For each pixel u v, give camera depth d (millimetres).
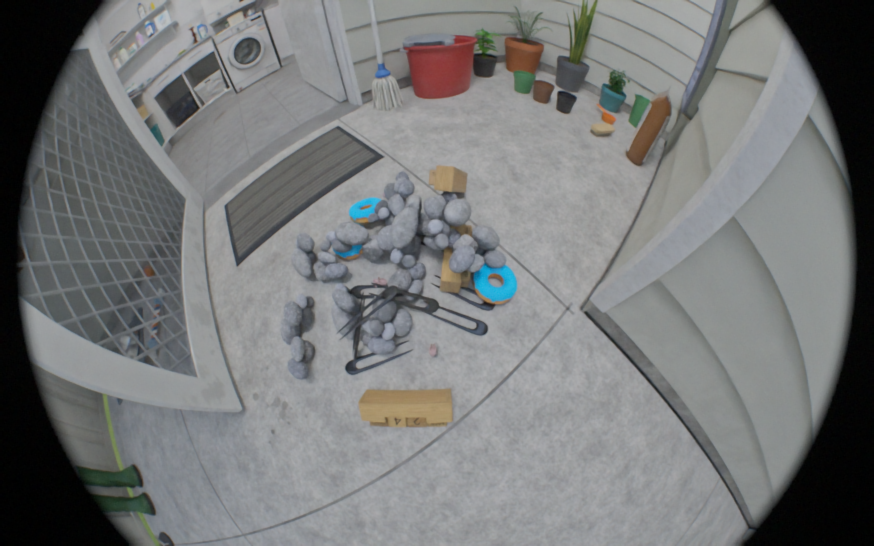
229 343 457
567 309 480
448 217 426
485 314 488
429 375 432
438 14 809
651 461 265
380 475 330
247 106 1334
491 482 316
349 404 403
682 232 195
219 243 622
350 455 349
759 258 100
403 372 436
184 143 1314
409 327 454
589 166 713
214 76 1365
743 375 129
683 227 191
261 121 1078
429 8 752
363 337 443
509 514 272
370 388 421
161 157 451
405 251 496
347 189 685
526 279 521
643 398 353
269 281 543
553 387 402
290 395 406
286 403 396
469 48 790
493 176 684
